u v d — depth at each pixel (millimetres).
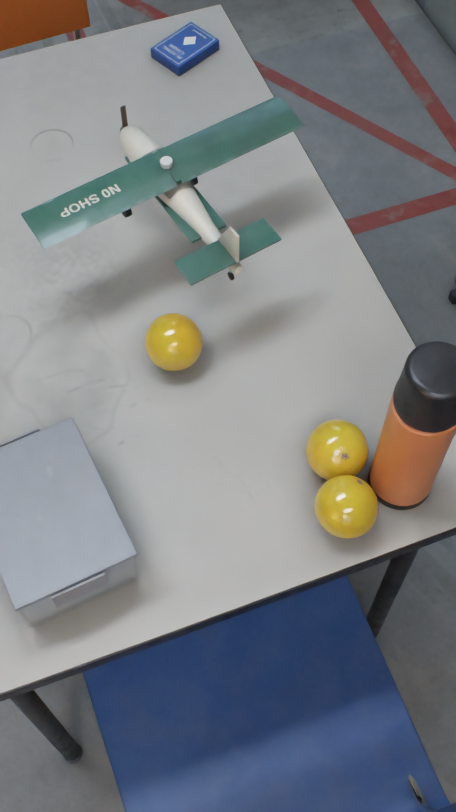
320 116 2490
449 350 929
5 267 1314
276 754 1278
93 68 1513
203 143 1204
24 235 1342
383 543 1111
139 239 1338
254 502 1137
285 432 1184
